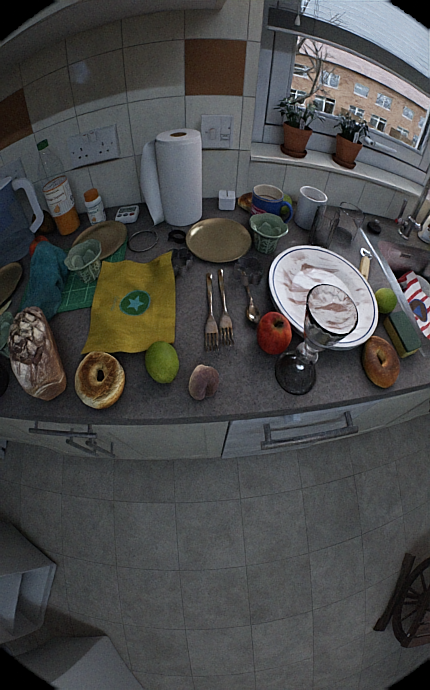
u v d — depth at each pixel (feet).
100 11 0.488
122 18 0.766
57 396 1.316
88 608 2.446
